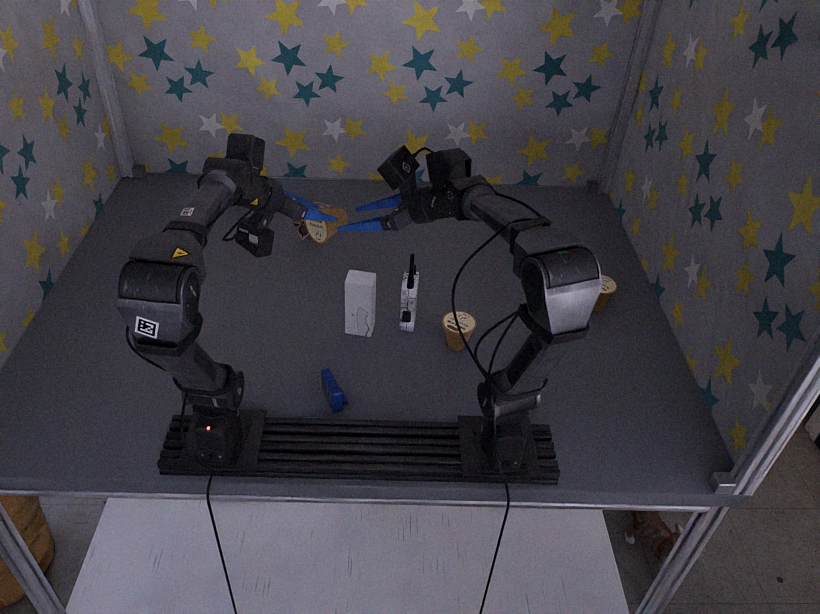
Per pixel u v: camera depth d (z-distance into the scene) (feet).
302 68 5.498
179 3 5.173
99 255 5.145
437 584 5.369
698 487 3.718
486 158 6.020
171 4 5.178
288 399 4.100
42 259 4.667
